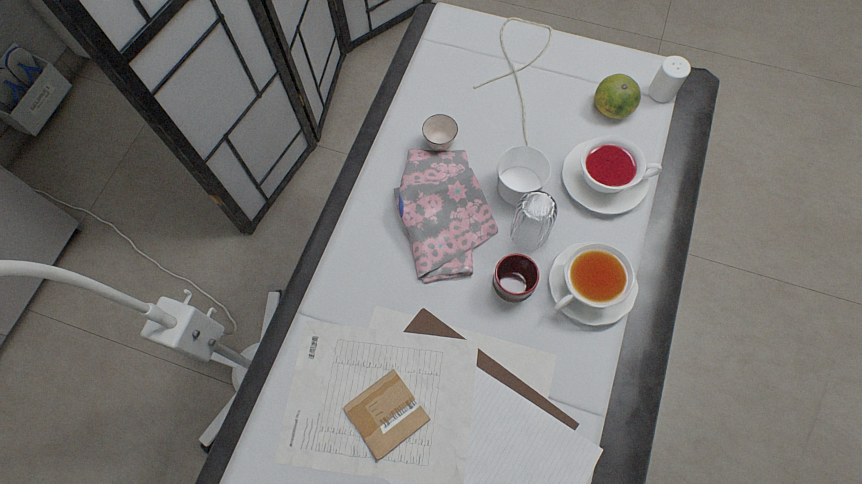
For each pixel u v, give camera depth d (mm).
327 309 867
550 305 861
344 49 2127
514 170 947
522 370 824
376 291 876
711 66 2105
